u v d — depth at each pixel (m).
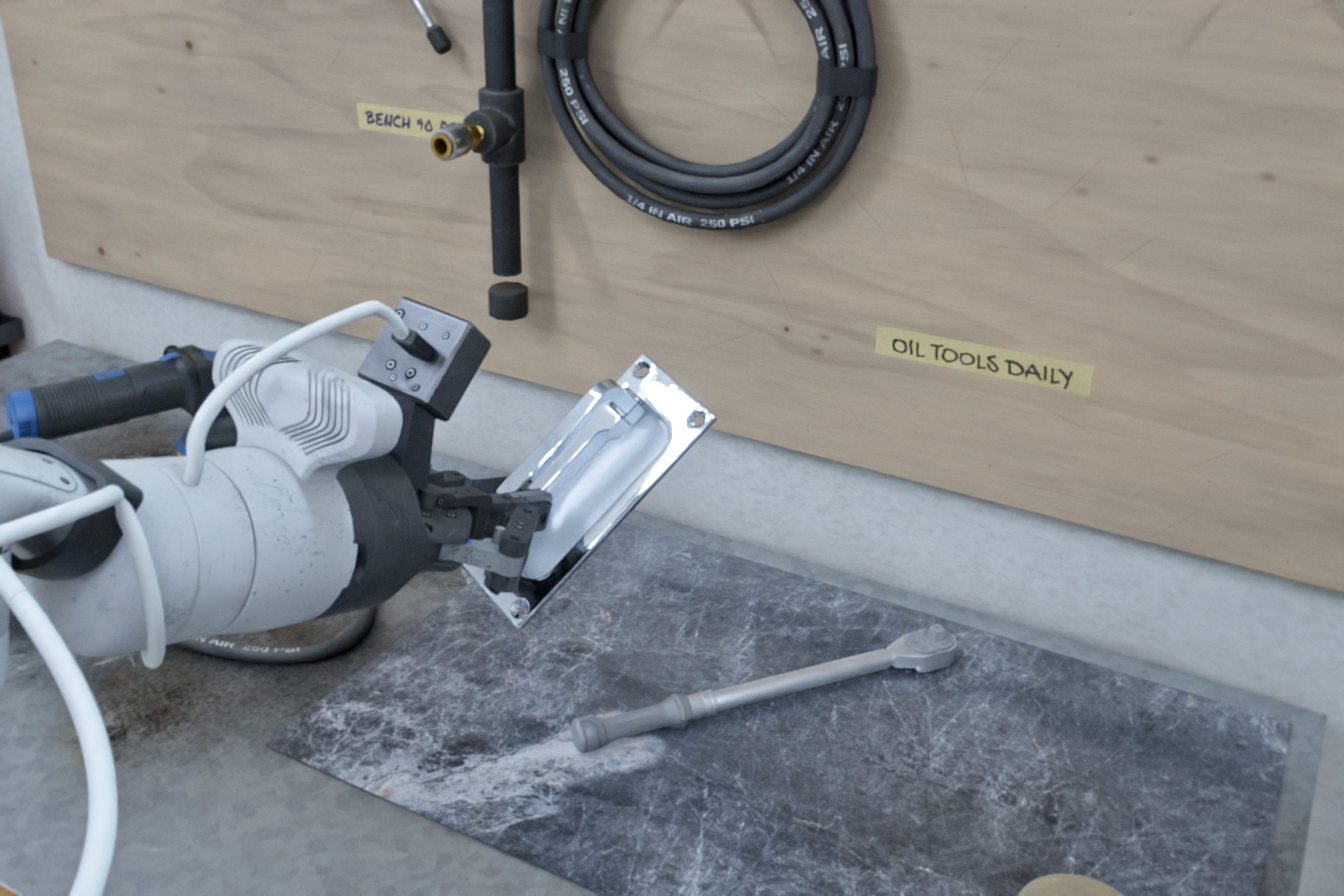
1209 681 1.018
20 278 1.602
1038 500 1.038
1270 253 0.883
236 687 0.985
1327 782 1.033
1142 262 0.926
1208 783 0.911
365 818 0.865
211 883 0.811
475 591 1.105
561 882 0.820
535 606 0.678
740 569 1.145
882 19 0.948
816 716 0.968
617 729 0.926
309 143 1.261
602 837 0.853
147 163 1.383
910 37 0.943
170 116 1.339
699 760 0.922
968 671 1.021
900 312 1.032
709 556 1.163
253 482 0.500
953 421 1.047
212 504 0.477
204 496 0.477
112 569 0.442
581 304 1.179
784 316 1.084
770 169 0.988
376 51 1.179
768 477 1.178
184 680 0.991
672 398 0.692
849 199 1.015
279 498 0.503
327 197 1.277
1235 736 0.957
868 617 1.084
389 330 0.585
